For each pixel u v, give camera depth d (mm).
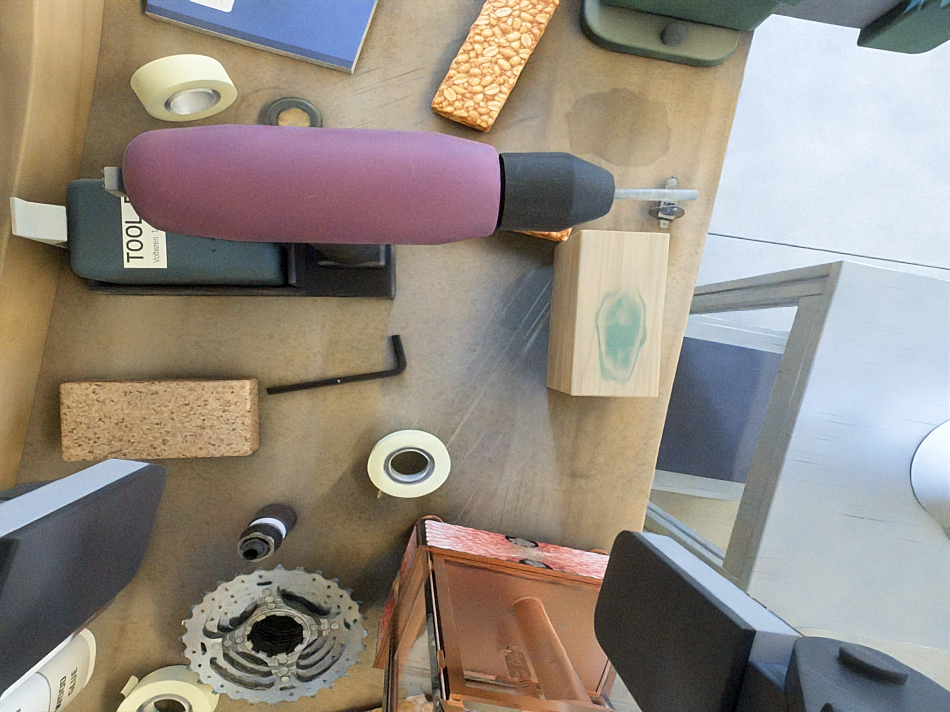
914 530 618
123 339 429
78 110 407
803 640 64
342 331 446
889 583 618
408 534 458
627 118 464
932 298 611
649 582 88
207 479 440
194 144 240
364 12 432
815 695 52
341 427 449
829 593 611
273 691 413
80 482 77
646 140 466
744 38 472
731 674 66
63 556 68
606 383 396
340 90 439
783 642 67
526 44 436
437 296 453
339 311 445
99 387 402
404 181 247
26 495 69
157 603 439
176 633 442
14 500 67
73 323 425
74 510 67
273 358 441
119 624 437
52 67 377
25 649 67
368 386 450
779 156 1373
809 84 1375
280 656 412
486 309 458
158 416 406
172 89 377
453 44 447
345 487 451
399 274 449
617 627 94
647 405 475
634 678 85
